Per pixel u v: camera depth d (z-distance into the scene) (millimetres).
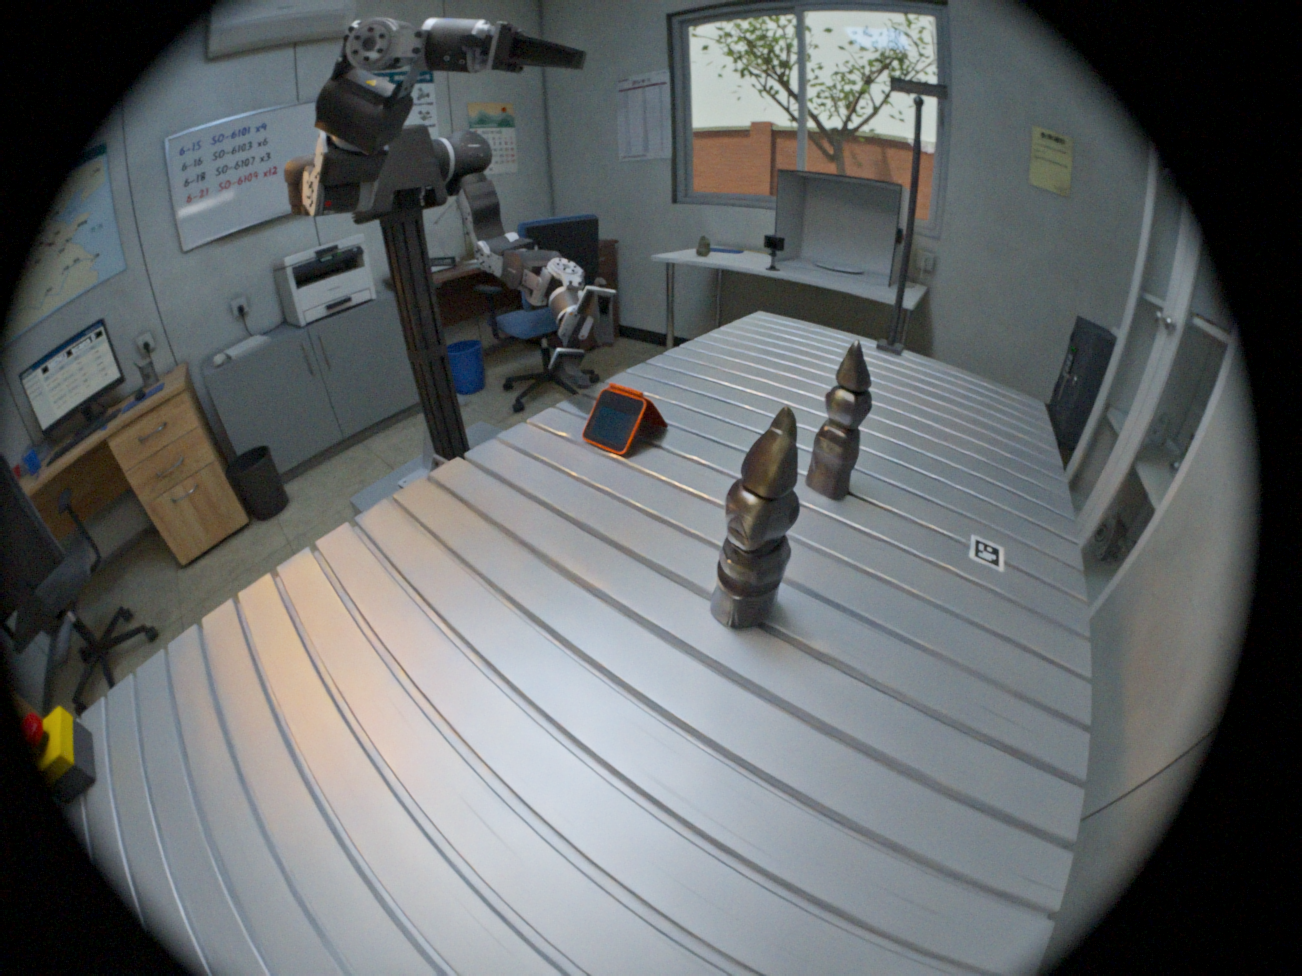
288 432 1822
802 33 1381
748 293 2457
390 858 206
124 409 1117
